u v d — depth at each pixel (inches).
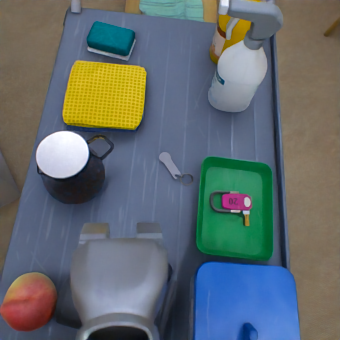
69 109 23.48
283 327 16.31
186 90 26.50
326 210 59.73
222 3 17.89
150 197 22.97
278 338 16.10
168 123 25.26
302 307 53.24
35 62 66.96
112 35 26.22
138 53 27.52
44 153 18.33
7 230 54.30
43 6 72.57
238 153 24.75
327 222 58.89
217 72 22.89
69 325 17.72
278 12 18.06
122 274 9.76
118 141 24.38
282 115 66.61
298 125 66.01
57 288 20.35
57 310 17.44
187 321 20.22
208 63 27.67
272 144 25.25
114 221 22.16
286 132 65.20
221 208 22.89
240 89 22.98
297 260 55.99
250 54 20.65
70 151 18.48
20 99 63.55
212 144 24.87
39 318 17.47
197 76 27.09
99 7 73.66
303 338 51.54
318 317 52.85
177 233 22.18
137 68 25.42
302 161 63.07
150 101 25.87
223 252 21.68
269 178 23.39
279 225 22.91
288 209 59.26
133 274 9.79
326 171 62.66
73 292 9.52
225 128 25.46
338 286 54.89
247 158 24.65
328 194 60.92
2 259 52.58
